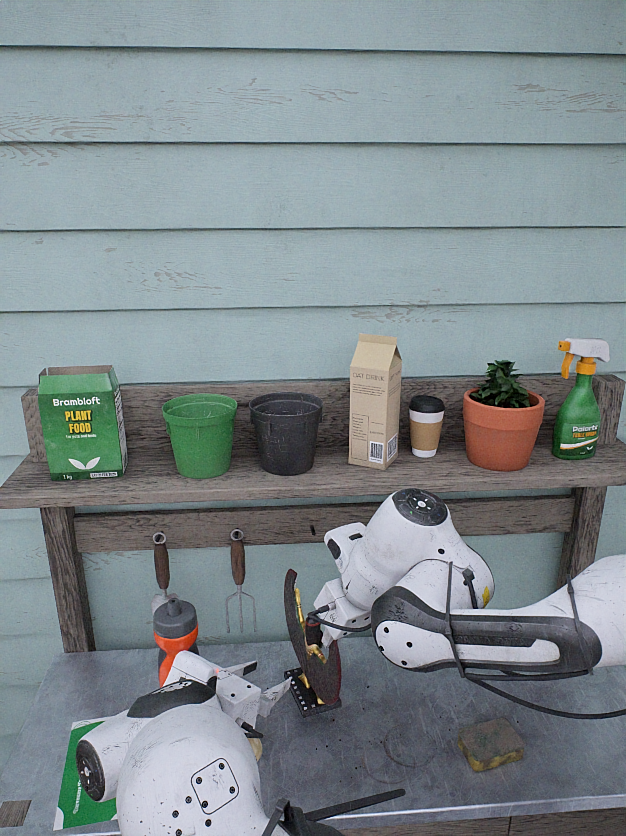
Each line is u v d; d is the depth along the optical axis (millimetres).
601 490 1285
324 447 1232
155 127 1052
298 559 1361
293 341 1201
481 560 799
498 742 1064
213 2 1001
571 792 1011
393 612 717
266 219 1116
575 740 1106
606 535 1405
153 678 1247
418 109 1077
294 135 1072
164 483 1085
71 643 1311
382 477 1107
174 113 1049
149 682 1237
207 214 1106
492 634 653
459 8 1030
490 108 1086
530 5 1037
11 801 997
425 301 1188
